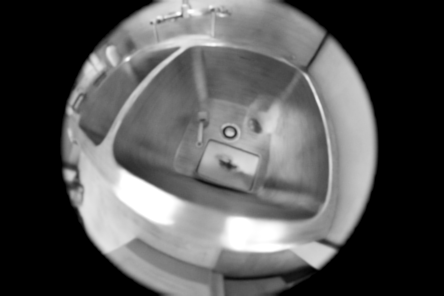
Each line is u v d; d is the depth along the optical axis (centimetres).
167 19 12.8
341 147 12.0
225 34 22.5
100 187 81.6
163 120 26.5
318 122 15.9
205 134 41.9
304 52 17.8
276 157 33.2
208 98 48.0
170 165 35.1
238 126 43.4
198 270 54.8
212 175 36.7
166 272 38.3
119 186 9.5
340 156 11.9
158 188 10.7
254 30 18.4
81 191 62.7
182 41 25.4
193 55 26.1
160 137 27.2
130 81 36.6
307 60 19.9
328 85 15.2
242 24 17.3
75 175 67.2
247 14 13.1
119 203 79.6
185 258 65.2
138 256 40.9
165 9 10.5
